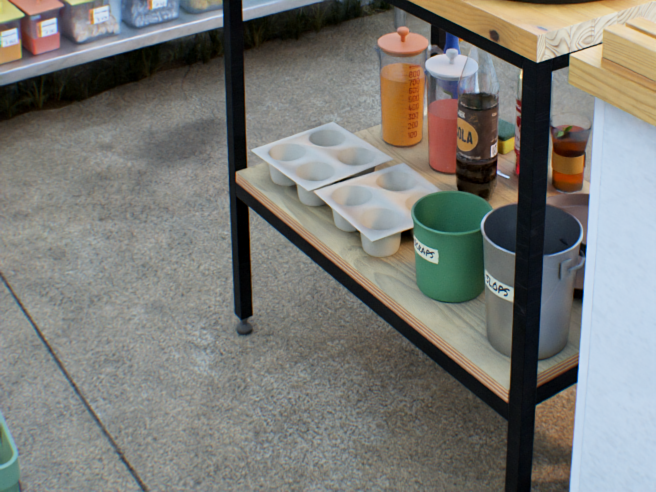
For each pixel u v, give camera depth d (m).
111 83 3.646
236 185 2.385
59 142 3.294
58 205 2.969
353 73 3.769
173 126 3.401
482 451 2.176
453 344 1.867
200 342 2.464
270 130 3.388
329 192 2.197
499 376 1.794
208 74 3.746
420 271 1.986
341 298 2.628
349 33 4.083
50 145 3.276
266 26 4.024
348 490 2.076
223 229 2.885
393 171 2.277
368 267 2.067
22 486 2.037
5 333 2.458
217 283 2.669
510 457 1.786
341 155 2.353
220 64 3.821
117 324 2.510
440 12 1.694
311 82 3.700
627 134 1.460
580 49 1.638
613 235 1.510
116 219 2.914
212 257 2.768
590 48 1.497
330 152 2.344
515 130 2.355
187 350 2.437
